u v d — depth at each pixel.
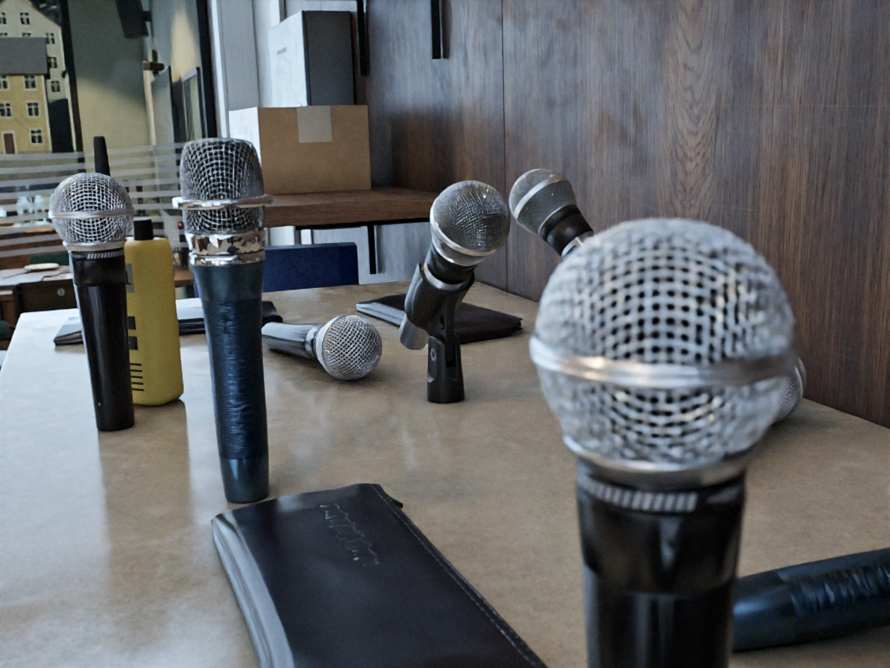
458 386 0.649
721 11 0.680
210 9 3.174
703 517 0.174
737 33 0.666
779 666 0.324
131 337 0.649
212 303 0.458
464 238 0.574
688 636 0.180
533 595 0.378
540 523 0.447
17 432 0.613
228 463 0.477
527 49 0.979
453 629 0.325
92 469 0.540
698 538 0.175
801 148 0.618
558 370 0.171
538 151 0.979
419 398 0.662
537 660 0.307
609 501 0.178
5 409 0.667
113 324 0.595
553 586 0.385
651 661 0.181
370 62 1.507
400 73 1.372
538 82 0.963
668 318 0.162
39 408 0.667
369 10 1.483
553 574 0.396
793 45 0.616
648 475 0.171
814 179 0.610
